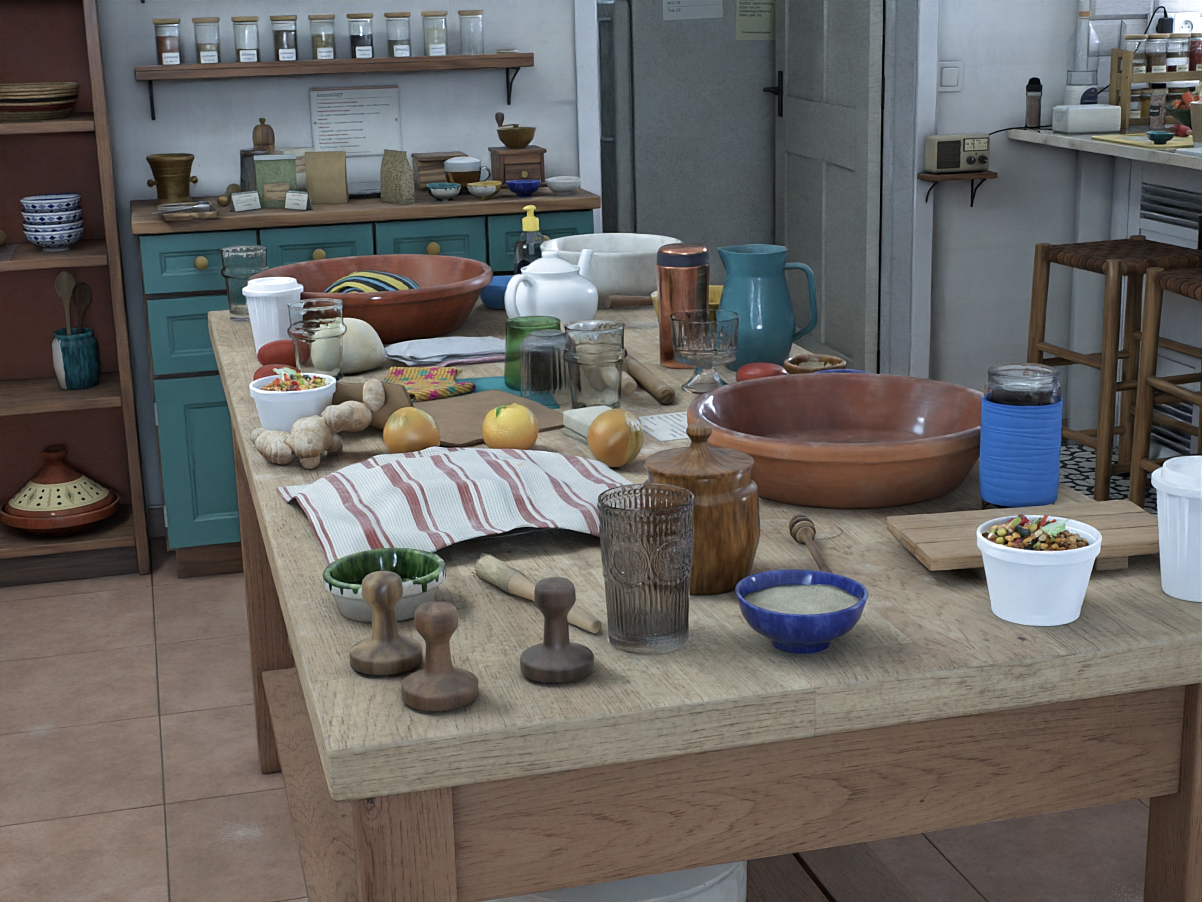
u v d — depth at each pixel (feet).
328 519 5.739
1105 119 15.589
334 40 14.145
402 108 14.731
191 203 13.634
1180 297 15.798
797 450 5.831
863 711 4.573
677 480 5.109
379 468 6.141
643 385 7.743
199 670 12.077
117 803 10.121
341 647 4.859
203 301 13.287
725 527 5.118
